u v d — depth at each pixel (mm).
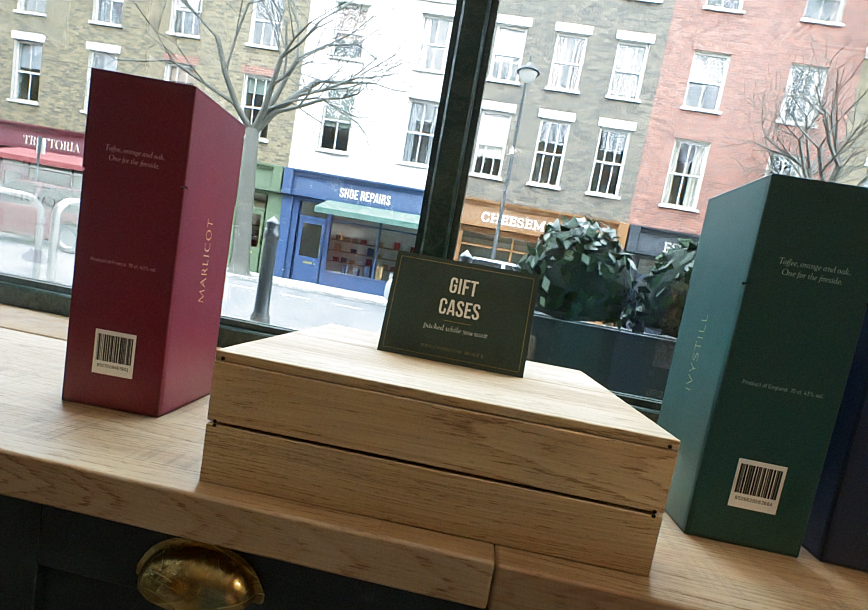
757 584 322
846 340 355
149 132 395
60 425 372
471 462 308
